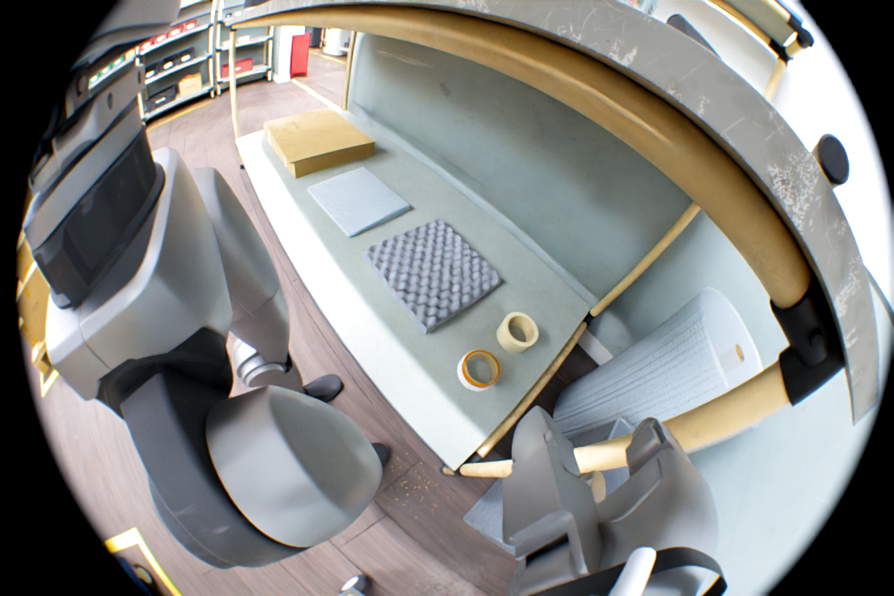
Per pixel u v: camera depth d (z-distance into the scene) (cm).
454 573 46.1
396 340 66.3
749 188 5.9
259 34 175.1
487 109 88.1
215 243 12.3
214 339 9.7
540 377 73.1
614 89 8.0
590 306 96.2
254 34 170.1
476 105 90.1
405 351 65.2
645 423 13.4
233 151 124.4
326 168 100.6
